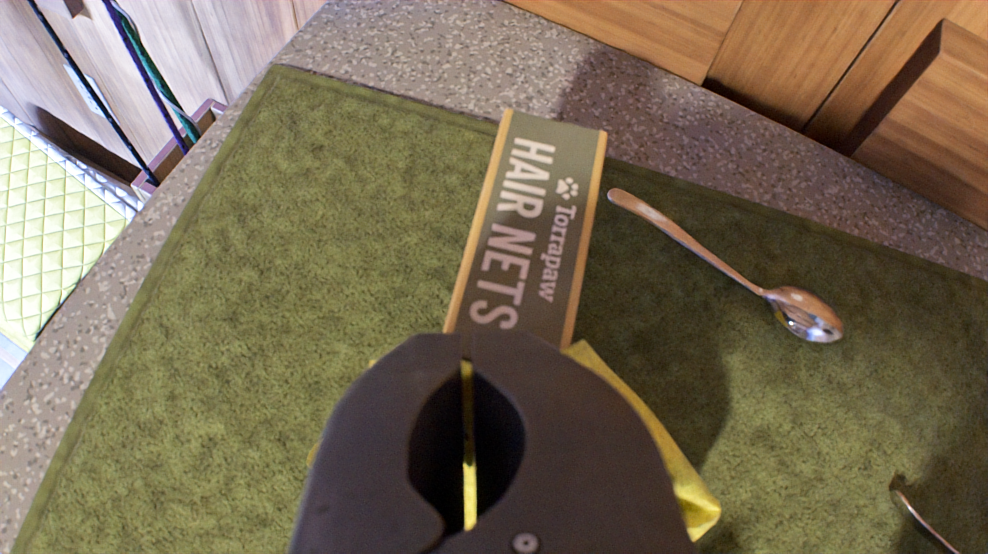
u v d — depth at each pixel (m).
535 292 0.214
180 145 0.565
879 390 0.306
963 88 0.302
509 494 0.107
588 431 0.122
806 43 0.370
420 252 0.319
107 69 0.869
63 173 1.034
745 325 0.315
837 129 0.407
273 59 0.371
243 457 0.269
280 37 0.617
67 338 0.288
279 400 0.281
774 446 0.290
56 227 0.994
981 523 0.278
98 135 1.124
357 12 0.392
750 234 0.339
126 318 0.291
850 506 0.279
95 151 1.216
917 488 0.285
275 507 0.261
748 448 0.288
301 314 0.300
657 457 0.115
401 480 0.110
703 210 0.343
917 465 0.290
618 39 0.392
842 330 0.311
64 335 0.288
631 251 0.328
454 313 0.208
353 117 0.351
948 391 0.308
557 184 0.233
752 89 0.417
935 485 0.286
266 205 0.323
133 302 0.295
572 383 0.140
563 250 0.221
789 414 0.297
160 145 1.010
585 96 0.376
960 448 0.295
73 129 1.175
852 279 0.332
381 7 0.395
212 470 0.265
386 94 0.360
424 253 0.319
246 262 0.309
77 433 0.266
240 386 0.283
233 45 0.667
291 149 0.339
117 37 0.775
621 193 0.322
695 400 0.297
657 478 0.110
